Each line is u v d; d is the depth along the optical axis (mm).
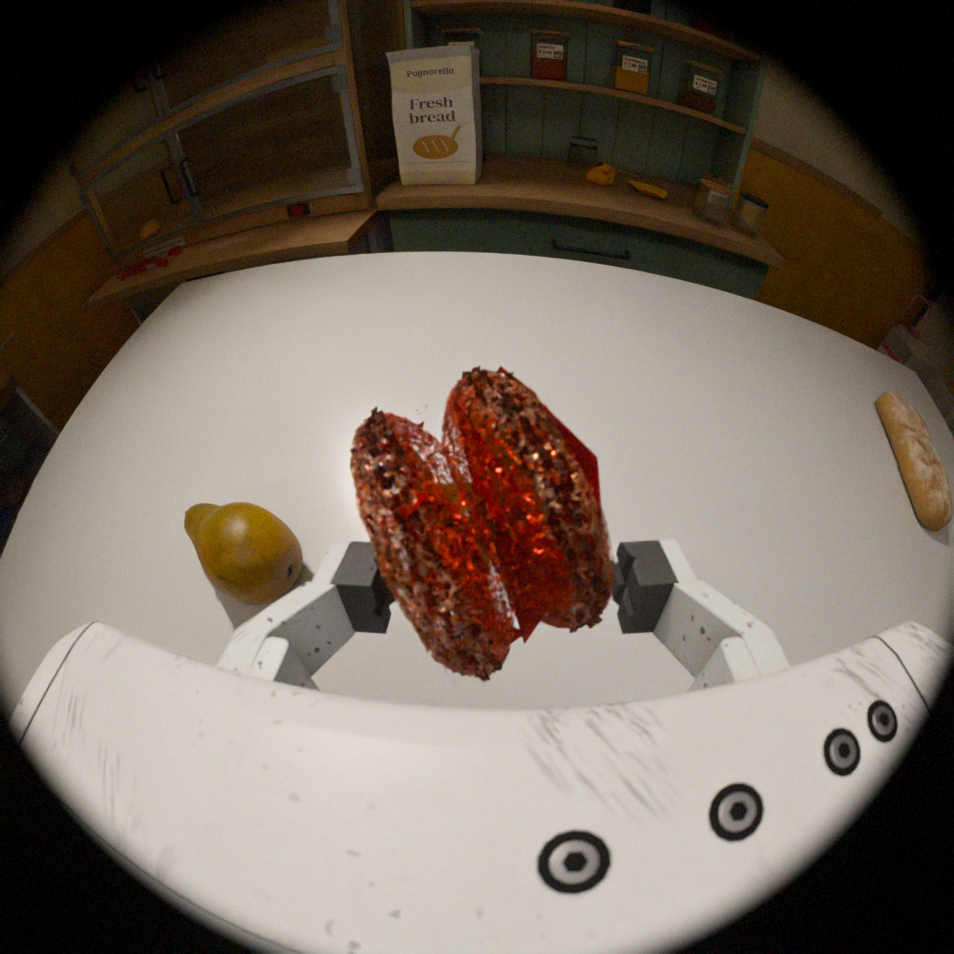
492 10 436
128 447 353
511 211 647
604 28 446
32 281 699
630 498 299
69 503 310
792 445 325
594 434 336
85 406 411
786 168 612
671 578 73
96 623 52
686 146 687
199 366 424
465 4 390
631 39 454
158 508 305
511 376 82
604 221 626
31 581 247
